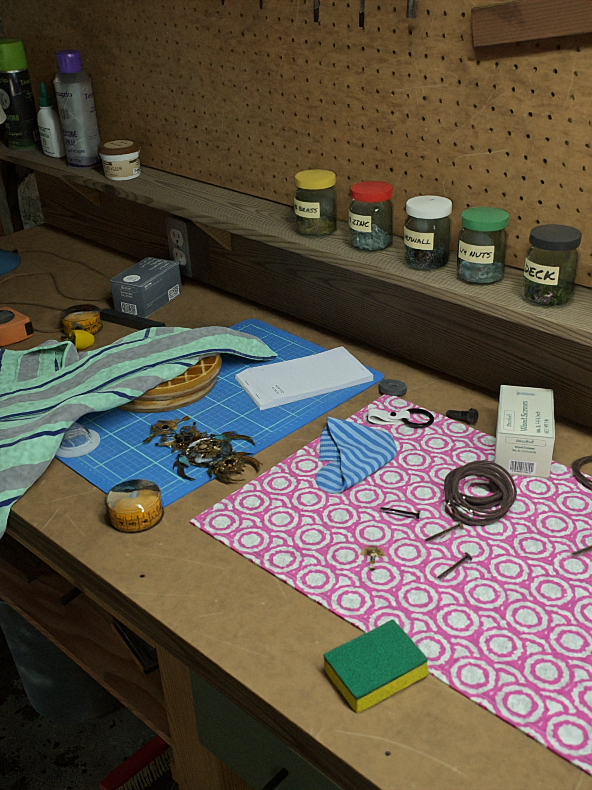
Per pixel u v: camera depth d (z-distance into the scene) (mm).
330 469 1085
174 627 882
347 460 1092
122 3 1449
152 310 1505
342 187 1281
